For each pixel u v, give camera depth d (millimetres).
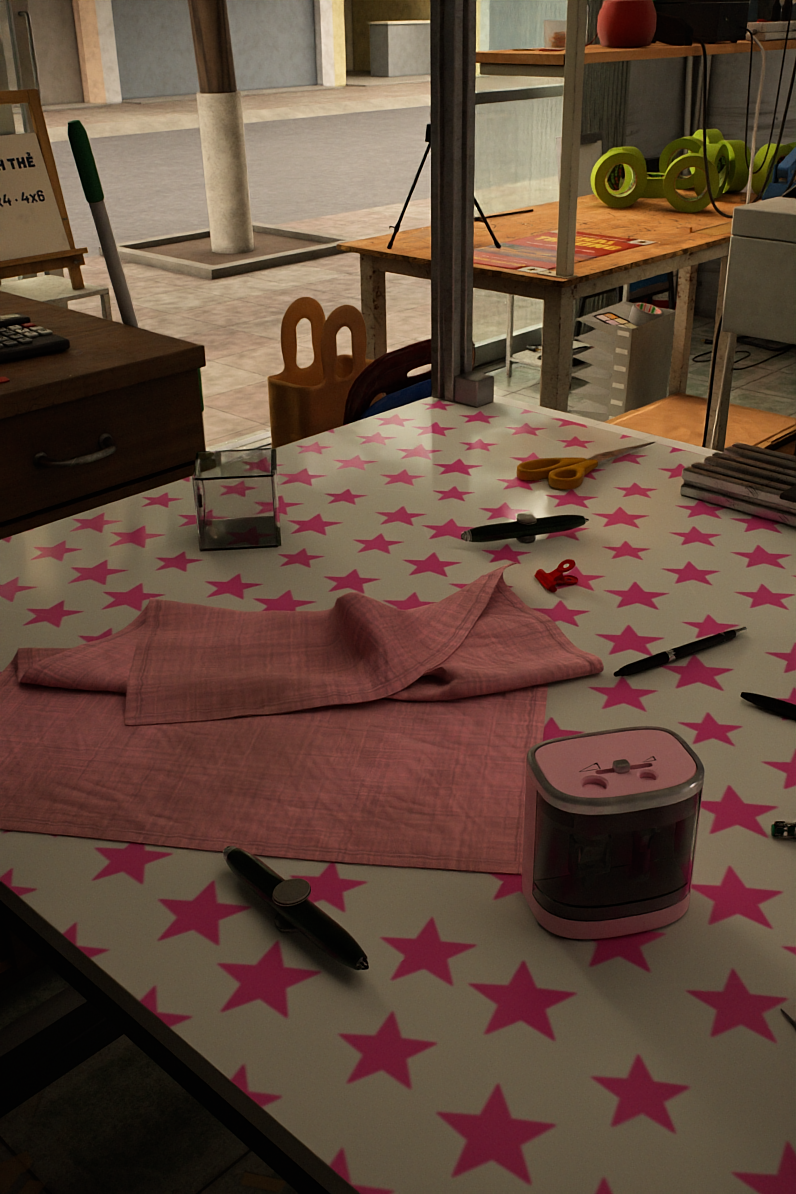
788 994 634
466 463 1372
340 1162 545
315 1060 598
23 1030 1691
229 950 669
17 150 2774
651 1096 576
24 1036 1684
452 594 1039
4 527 1484
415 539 1179
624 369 3640
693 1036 609
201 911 698
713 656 961
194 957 664
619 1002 630
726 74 5016
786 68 4836
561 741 682
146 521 1228
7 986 1770
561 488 1291
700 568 1111
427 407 1564
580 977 647
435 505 1258
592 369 3832
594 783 652
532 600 1055
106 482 1576
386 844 749
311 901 679
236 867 709
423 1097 577
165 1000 636
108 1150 1519
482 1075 589
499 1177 537
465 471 1348
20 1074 1355
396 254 2440
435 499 1273
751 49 2440
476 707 894
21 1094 1364
